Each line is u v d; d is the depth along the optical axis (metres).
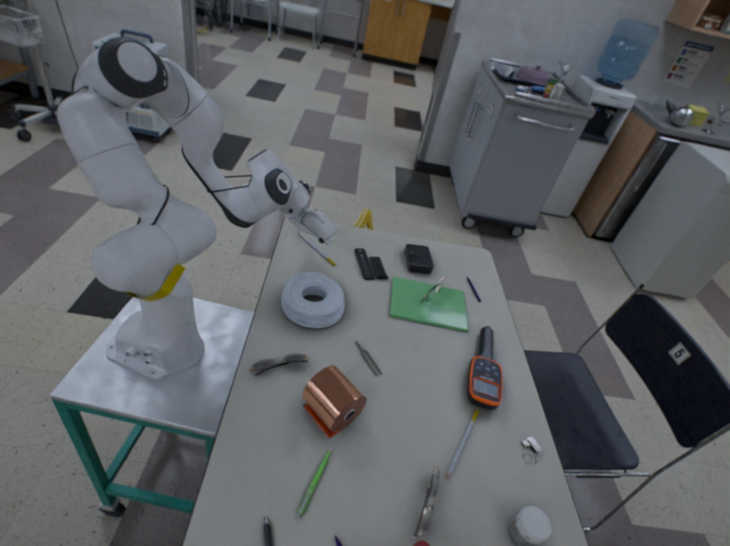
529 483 0.919
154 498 1.247
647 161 2.929
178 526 1.381
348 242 1.461
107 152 0.773
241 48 5.491
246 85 4.516
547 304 2.626
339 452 0.893
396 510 0.826
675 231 2.671
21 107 3.020
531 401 1.088
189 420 0.961
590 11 2.918
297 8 5.856
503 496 0.887
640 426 2.042
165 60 0.880
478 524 0.835
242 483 0.811
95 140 0.763
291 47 5.968
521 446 0.984
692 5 2.697
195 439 1.603
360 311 1.219
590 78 3.081
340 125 4.166
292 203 1.171
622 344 1.540
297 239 1.420
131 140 0.810
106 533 1.331
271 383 0.988
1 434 1.491
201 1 6.261
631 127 3.086
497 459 0.948
